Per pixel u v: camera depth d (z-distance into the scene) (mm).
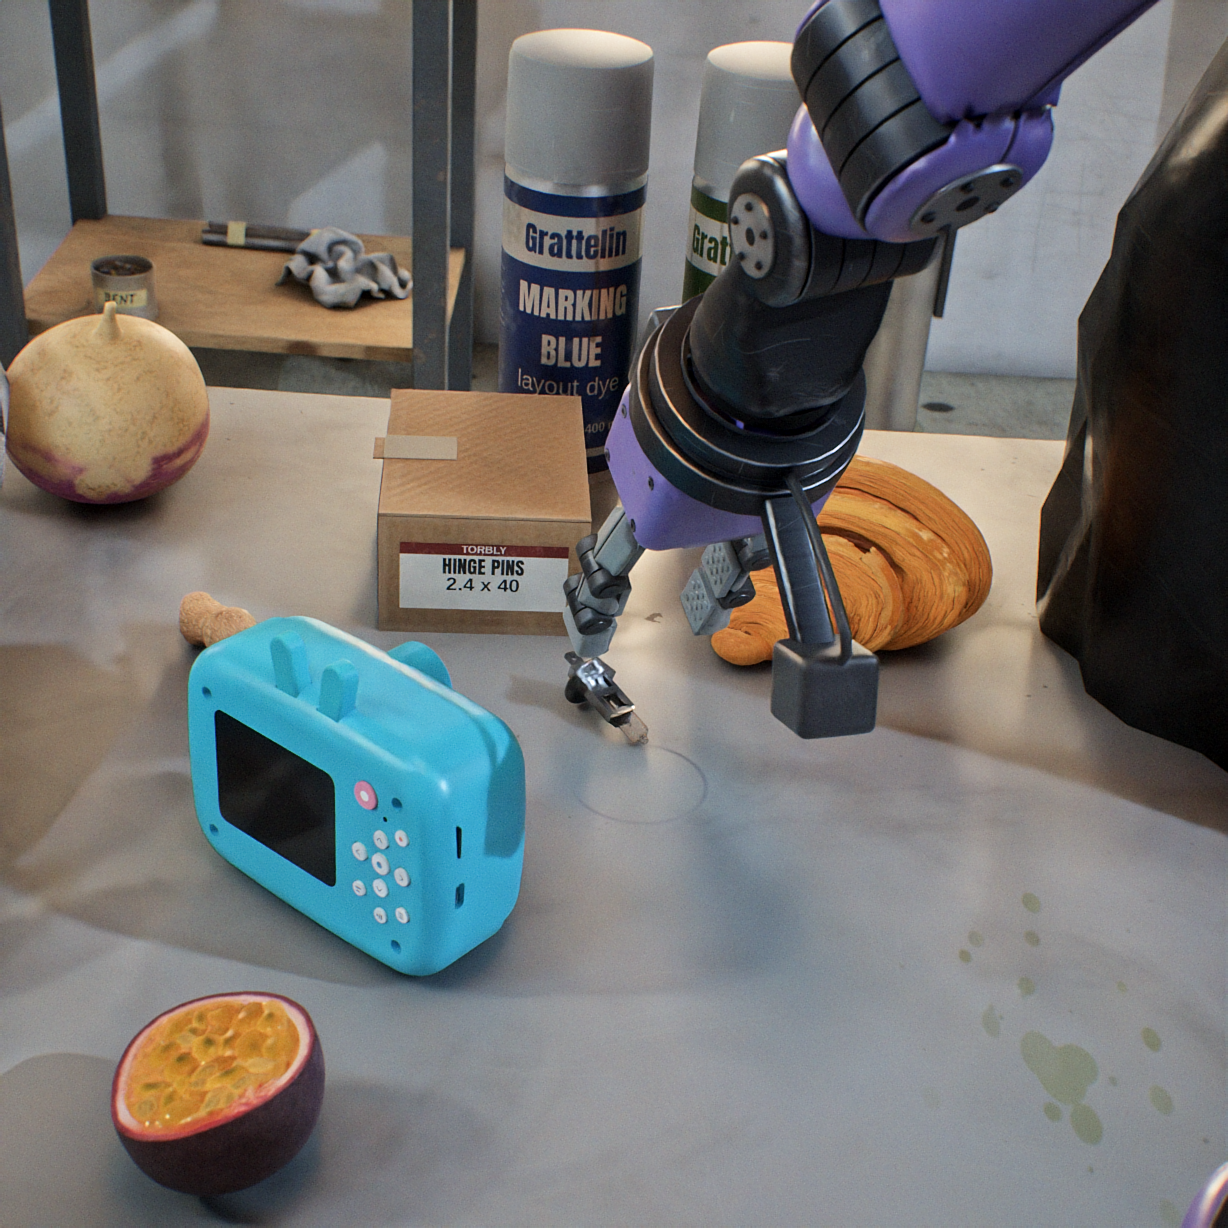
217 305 2425
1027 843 700
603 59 834
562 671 781
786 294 492
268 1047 531
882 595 782
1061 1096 591
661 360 557
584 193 851
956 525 784
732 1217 543
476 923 605
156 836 674
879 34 436
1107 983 638
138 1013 599
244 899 648
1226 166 644
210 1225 531
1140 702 761
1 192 2224
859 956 641
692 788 717
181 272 2511
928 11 419
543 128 840
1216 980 643
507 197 873
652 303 2984
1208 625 721
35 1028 591
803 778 726
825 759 738
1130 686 765
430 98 2151
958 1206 552
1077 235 2914
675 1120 573
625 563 626
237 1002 550
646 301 2983
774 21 2765
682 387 554
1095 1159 571
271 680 604
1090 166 2861
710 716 759
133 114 2858
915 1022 615
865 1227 543
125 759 712
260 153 2881
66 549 842
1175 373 697
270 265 2553
